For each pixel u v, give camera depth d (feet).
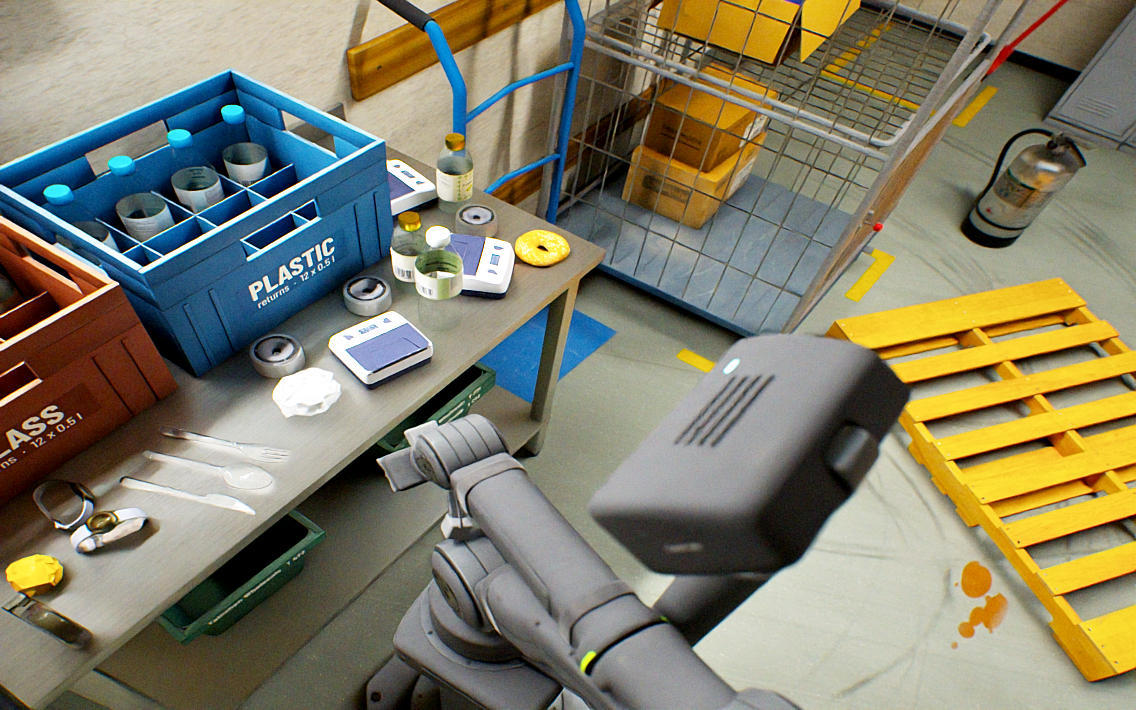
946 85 4.953
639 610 2.075
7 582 3.259
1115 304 9.040
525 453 7.103
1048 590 6.386
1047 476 7.039
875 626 6.396
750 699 1.801
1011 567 6.838
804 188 9.840
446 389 6.191
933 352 8.320
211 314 3.723
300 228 3.859
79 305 3.107
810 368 1.502
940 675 6.196
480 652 3.191
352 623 6.031
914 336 7.955
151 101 3.936
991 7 4.500
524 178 7.795
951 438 7.204
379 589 6.214
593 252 4.784
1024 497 7.231
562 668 2.311
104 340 3.317
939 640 6.372
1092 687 6.247
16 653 3.094
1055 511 6.819
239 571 5.482
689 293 7.758
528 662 3.323
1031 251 9.486
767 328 7.563
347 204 4.001
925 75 11.780
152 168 4.160
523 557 2.249
